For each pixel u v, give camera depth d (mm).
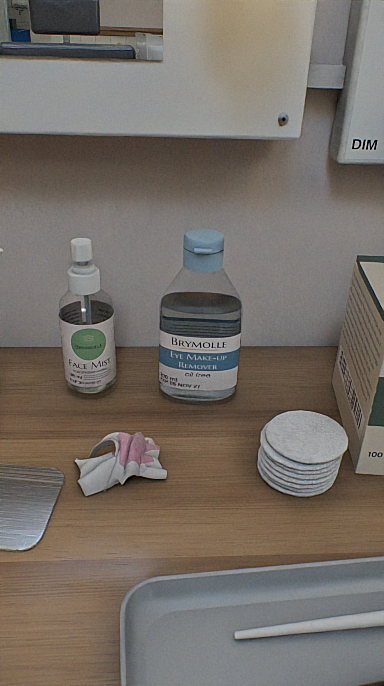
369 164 435
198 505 365
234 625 290
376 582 313
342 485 385
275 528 350
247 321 534
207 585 301
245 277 511
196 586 300
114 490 374
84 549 332
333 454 361
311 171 465
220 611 297
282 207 479
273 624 291
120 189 463
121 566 323
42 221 473
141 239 486
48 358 512
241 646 281
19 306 513
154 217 477
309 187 471
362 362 393
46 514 351
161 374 451
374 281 389
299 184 470
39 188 459
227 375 443
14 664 273
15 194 460
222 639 283
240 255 499
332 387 487
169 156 452
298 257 504
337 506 368
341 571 310
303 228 490
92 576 317
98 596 306
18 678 267
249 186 468
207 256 396
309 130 448
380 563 312
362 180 471
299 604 302
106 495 370
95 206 469
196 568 323
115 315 523
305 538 344
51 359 511
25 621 292
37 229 477
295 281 516
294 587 307
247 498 371
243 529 349
